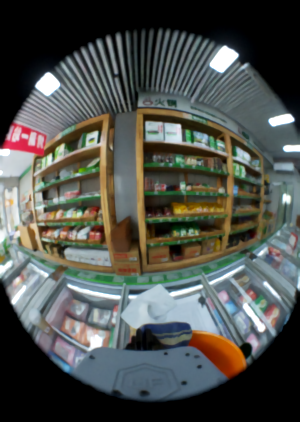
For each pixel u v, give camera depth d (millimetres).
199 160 1453
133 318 333
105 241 1693
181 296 562
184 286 559
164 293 481
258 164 1453
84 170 1341
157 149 1603
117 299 505
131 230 1793
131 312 364
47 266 471
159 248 1750
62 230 1594
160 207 2002
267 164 1753
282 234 684
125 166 1611
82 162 1636
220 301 339
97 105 955
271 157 1506
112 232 1373
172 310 374
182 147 1464
